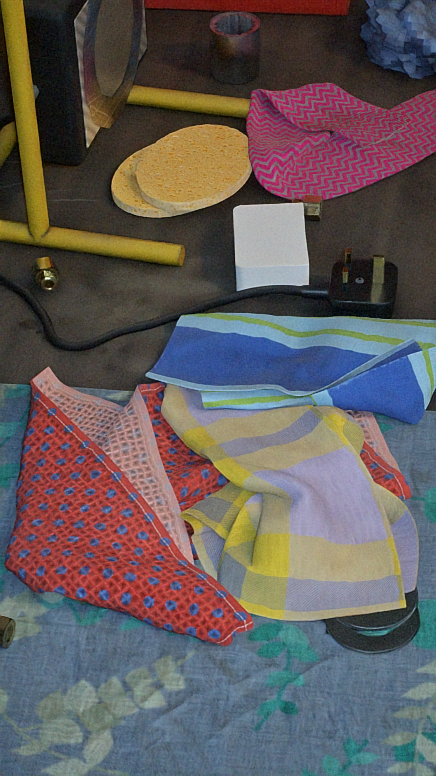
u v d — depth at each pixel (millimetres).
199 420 1249
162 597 1121
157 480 1194
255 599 1136
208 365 1303
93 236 1405
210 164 1467
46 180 1489
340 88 1561
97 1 1357
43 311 1355
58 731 1075
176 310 1360
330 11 1657
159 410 1270
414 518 1192
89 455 1209
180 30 1653
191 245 1418
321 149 1502
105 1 1376
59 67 1336
